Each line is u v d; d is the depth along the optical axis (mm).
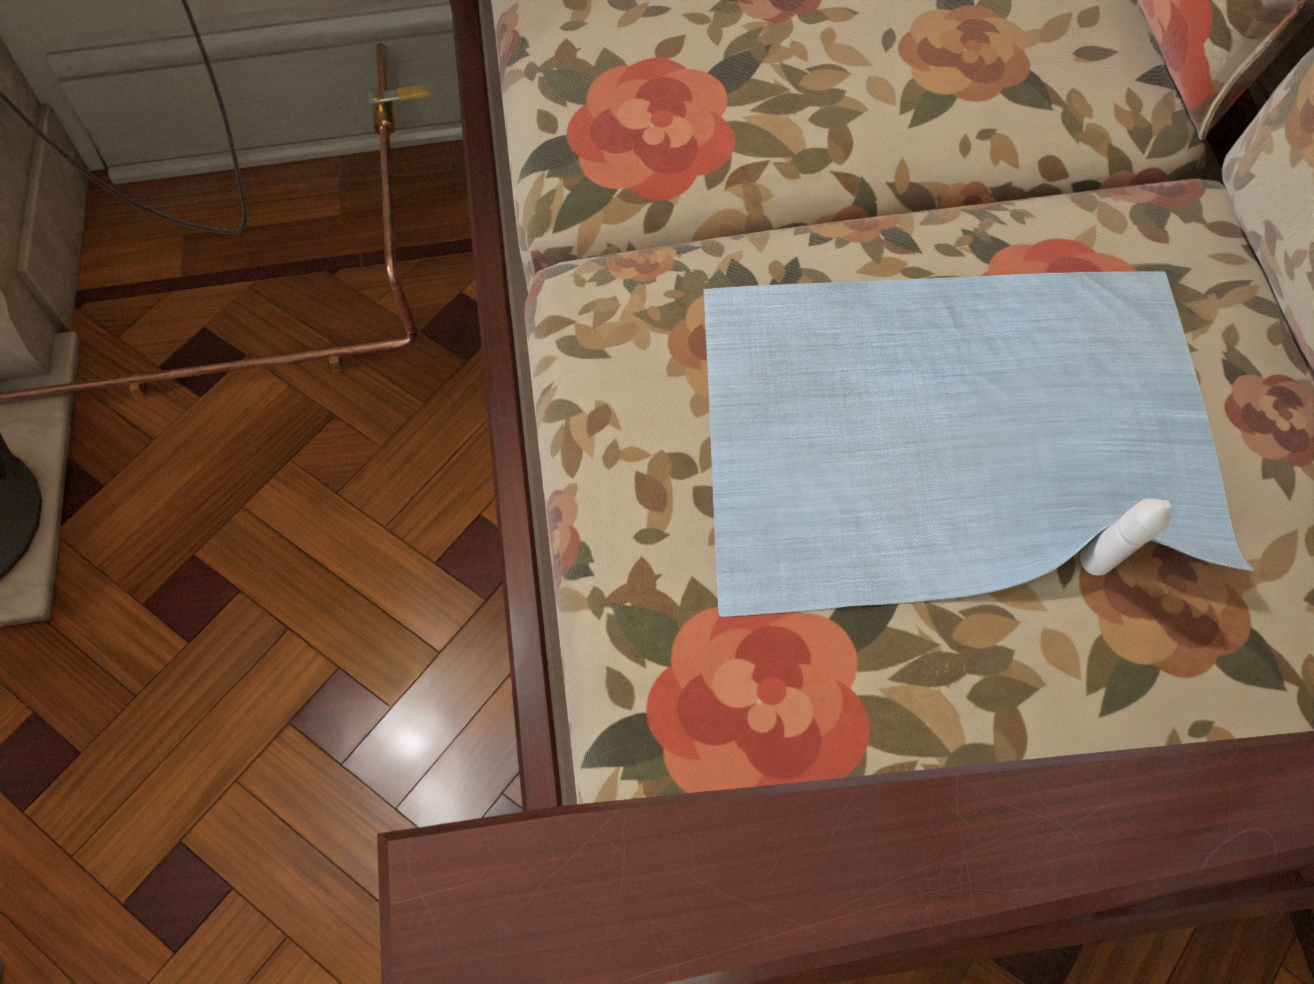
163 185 1708
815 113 1061
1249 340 931
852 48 1091
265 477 1474
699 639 833
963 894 634
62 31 1533
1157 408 891
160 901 1238
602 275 996
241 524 1444
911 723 795
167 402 1531
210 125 1664
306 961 1205
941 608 825
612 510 885
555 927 634
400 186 1691
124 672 1359
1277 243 886
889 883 638
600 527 881
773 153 1047
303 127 1689
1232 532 844
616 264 1002
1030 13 1103
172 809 1283
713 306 960
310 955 1208
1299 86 873
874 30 1100
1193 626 820
